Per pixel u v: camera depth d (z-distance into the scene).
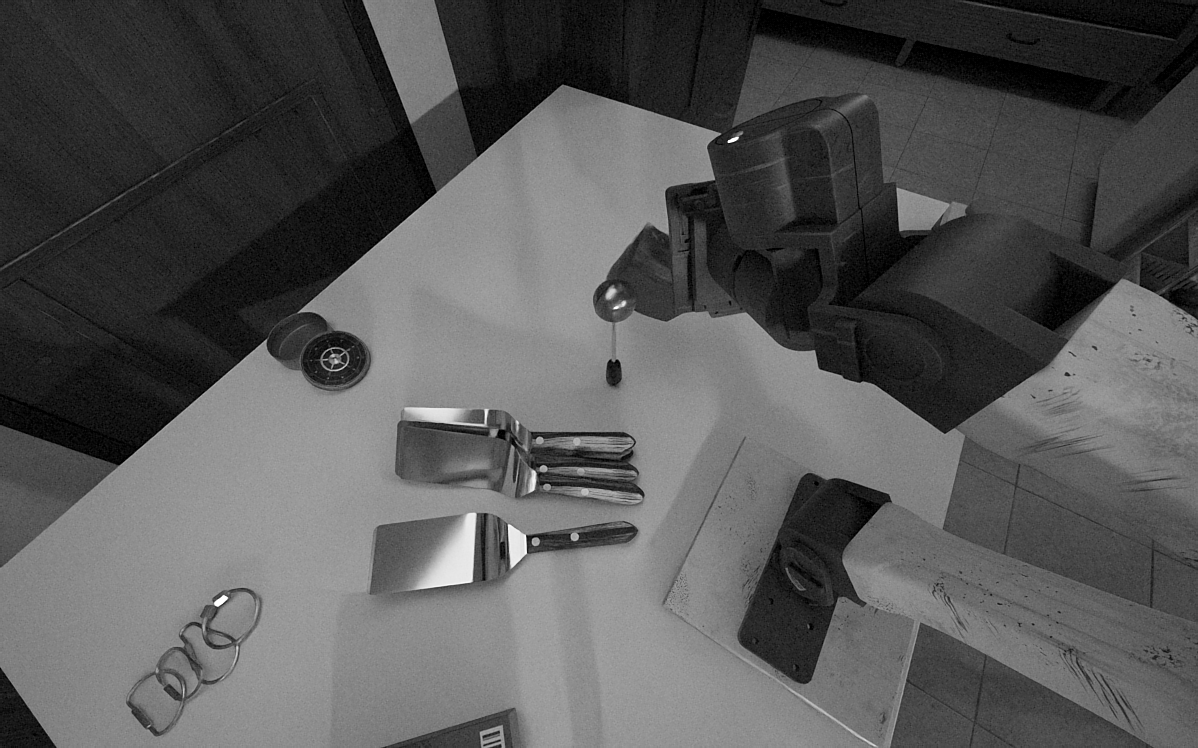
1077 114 2.067
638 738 0.420
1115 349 0.152
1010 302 0.166
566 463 0.520
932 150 1.979
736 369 0.614
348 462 0.569
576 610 0.475
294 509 0.541
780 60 2.407
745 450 0.538
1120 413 0.146
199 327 0.973
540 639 0.463
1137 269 1.403
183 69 0.767
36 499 0.864
